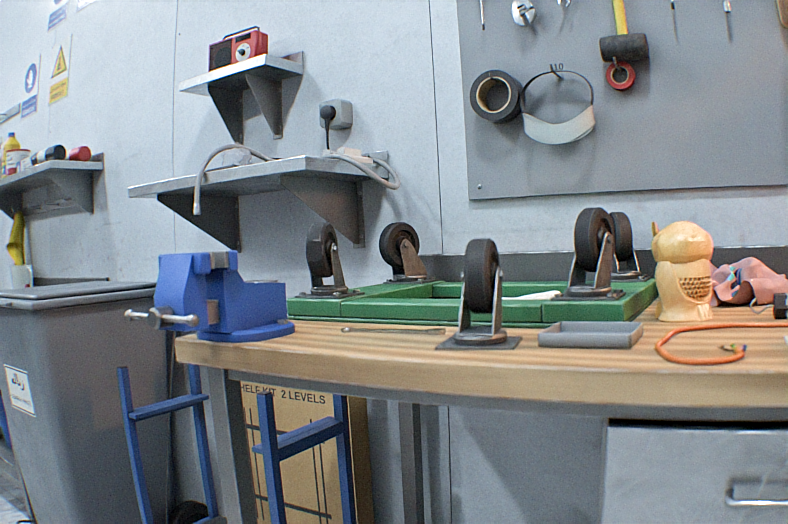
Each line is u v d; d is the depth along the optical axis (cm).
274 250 175.0
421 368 71.8
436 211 148.4
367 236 158.7
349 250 161.7
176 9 194.9
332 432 139.1
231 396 96.1
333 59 161.3
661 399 57.9
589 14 124.6
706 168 114.7
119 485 166.1
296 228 170.4
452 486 150.3
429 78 147.2
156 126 201.2
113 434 165.5
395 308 101.9
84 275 231.2
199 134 189.5
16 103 267.4
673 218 120.4
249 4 176.6
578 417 133.1
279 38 170.7
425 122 148.5
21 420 160.0
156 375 181.2
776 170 106.9
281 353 82.6
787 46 102.8
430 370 71.2
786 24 99.4
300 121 167.9
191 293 82.3
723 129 112.1
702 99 113.8
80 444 154.7
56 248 243.9
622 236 114.8
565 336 73.0
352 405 152.9
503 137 137.2
